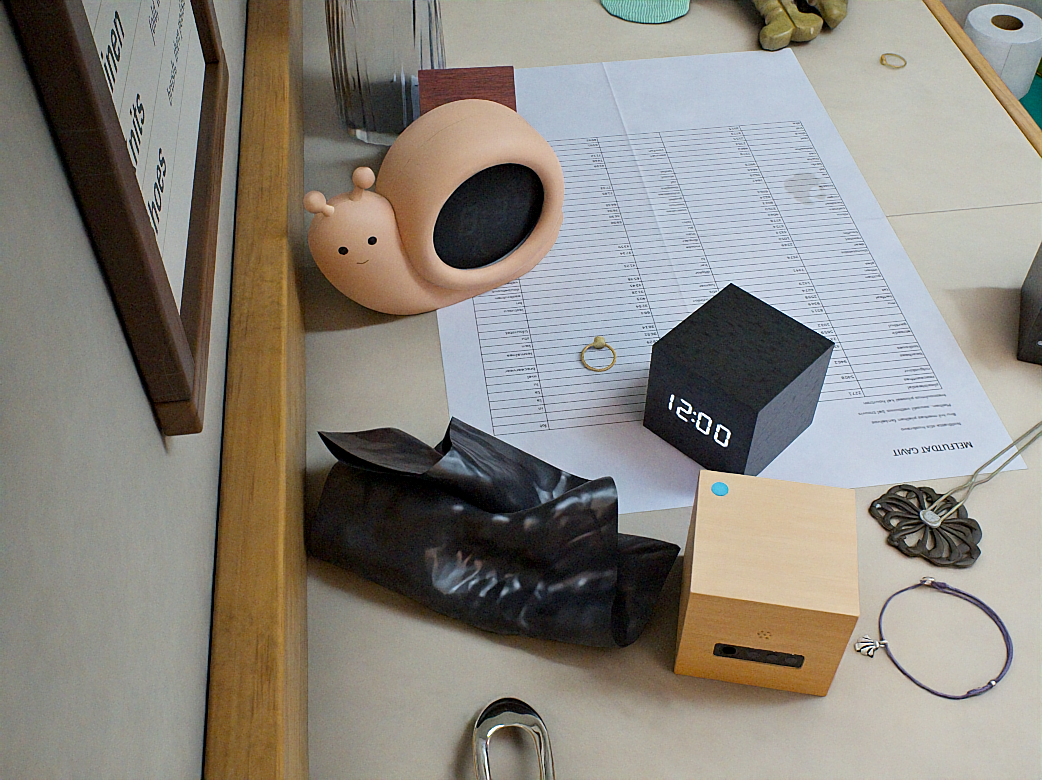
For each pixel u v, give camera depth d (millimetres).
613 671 509
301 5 898
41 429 274
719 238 715
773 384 543
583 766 479
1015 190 748
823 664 481
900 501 574
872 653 513
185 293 423
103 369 334
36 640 257
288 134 678
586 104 818
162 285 356
